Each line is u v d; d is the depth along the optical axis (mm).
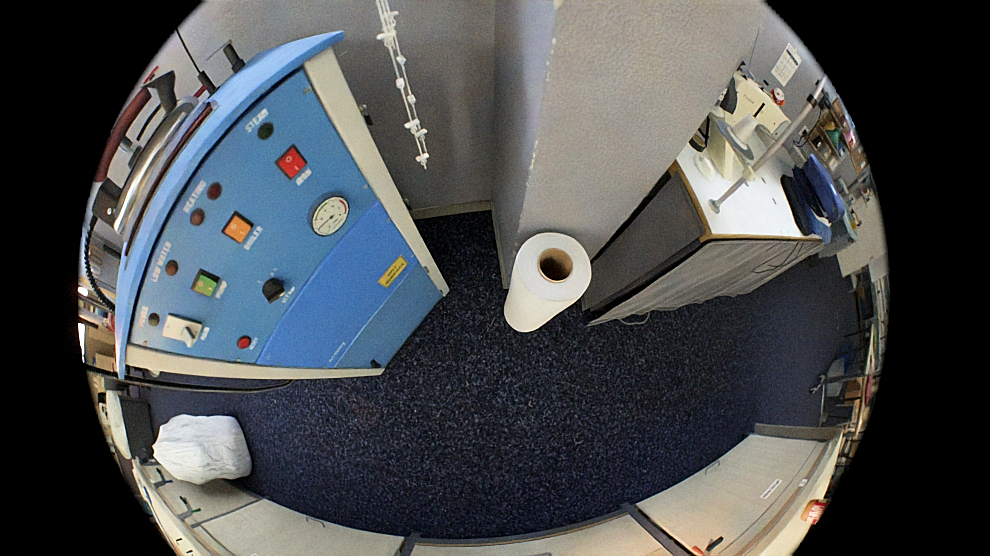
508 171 628
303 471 894
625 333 1066
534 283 562
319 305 436
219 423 776
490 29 395
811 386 799
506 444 957
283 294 308
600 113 282
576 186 462
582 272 564
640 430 939
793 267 1129
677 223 425
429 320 1105
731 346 1011
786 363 923
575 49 185
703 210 347
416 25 357
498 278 1148
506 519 849
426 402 1012
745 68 264
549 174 424
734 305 1074
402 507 867
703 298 999
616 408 978
